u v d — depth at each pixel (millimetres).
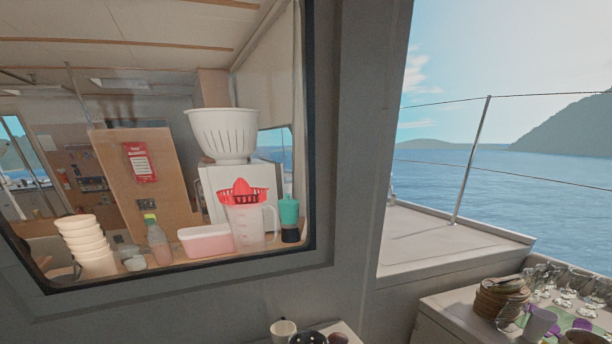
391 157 766
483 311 1014
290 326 860
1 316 594
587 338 822
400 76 650
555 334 924
